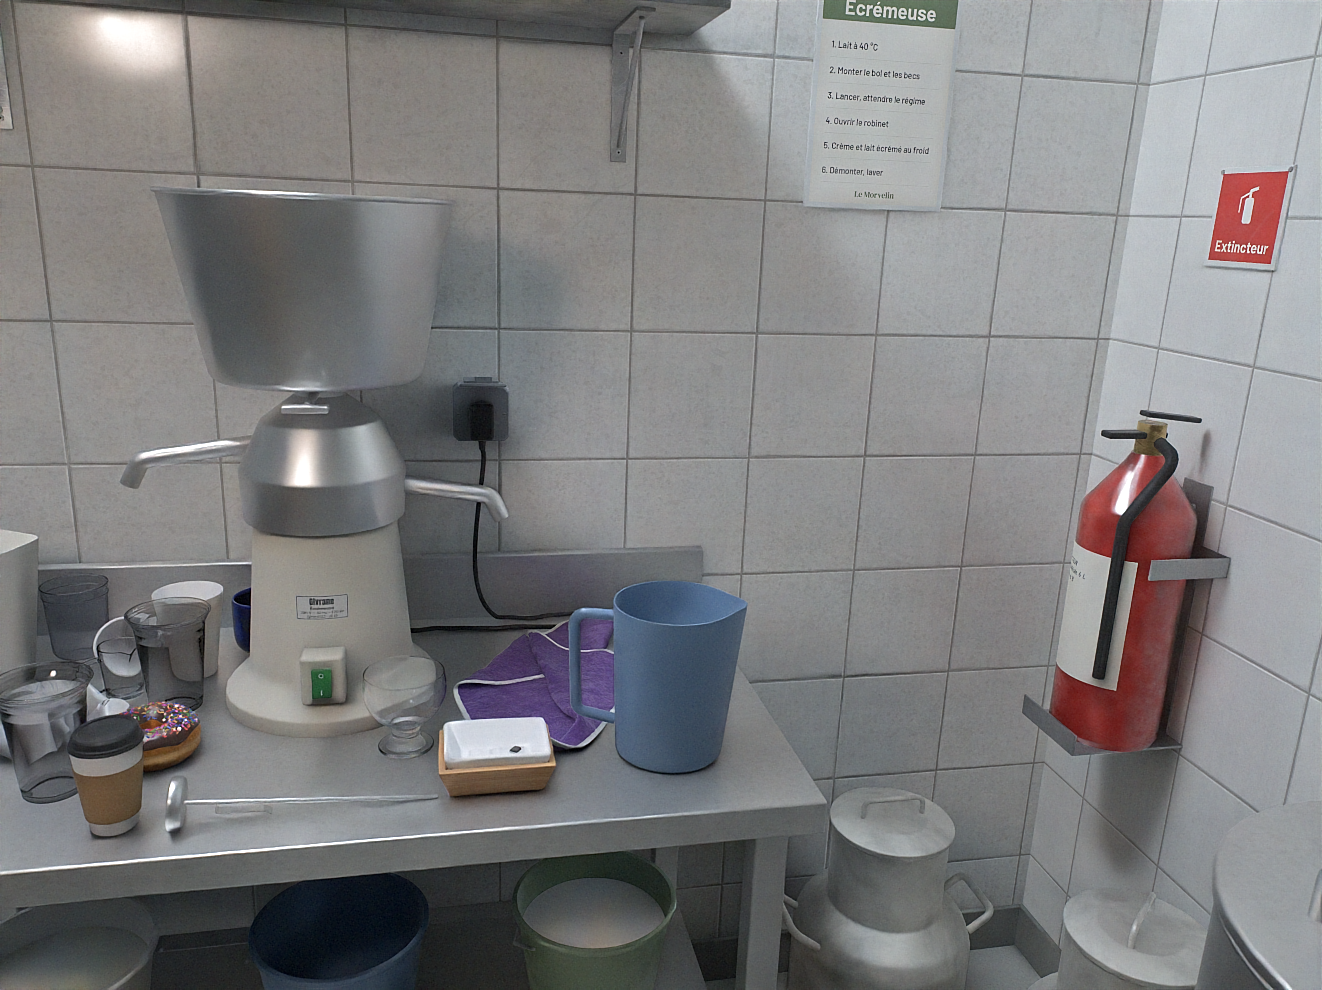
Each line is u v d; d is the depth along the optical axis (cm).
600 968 135.1
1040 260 167.8
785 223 157.4
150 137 136.8
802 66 151.6
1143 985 129.4
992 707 189.8
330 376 112.1
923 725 187.7
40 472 145.1
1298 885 76.5
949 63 155.5
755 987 121.6
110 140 135.9
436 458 156.1
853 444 169.7
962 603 182.4
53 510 146.8
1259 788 144.1
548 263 151.7
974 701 188.6
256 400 148.5
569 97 146.1
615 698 119.7
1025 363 172.2
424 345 121.9
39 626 146.9
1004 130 160.6
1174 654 159.7
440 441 155.5
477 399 150.8
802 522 171.7
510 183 147.6
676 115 149.8
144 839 101.7
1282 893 75.4
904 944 155.2
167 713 117.6
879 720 185.4
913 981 153.1
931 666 184.6
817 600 176.2
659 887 149.7
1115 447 173.3
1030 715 164.9
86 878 97.8
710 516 167.9
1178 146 157.5
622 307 155.7
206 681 135.1
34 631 132.3
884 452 171.3
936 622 182.3
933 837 156.1
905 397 169.4
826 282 161.3
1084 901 142.9
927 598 180.6
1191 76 154.6
